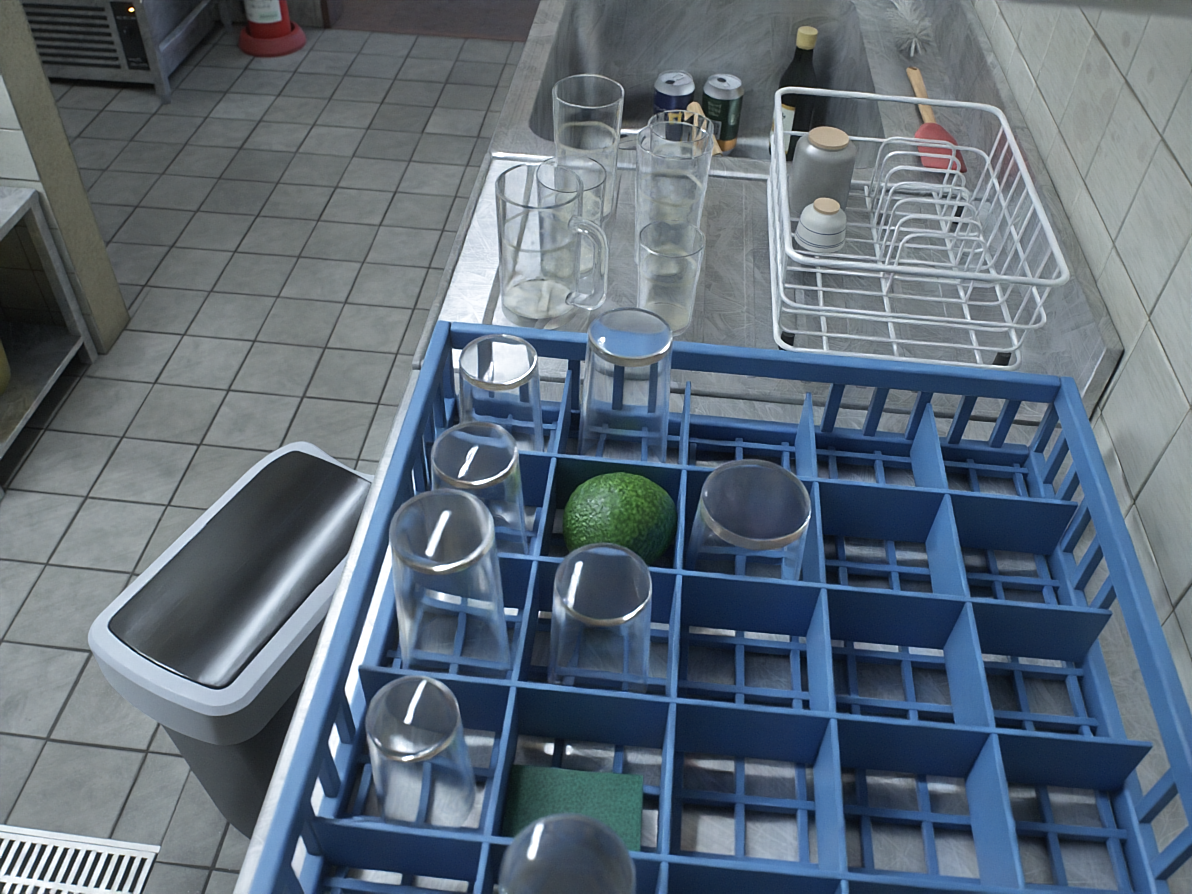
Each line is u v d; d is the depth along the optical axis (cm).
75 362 208.4
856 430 84.1
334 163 268.2
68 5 276.3
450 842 54.2
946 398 91.7
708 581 67.3
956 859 61.0
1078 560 78.1
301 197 256.0
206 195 255.2
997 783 57.7
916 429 82.6
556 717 62.6
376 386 206.8
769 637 72.0
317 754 54.3
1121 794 62.4
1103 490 69.8
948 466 83.3
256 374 207.9
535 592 67.1
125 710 152.7
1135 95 85.4
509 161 118.3
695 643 70.6
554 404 84.9
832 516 76.0
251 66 307.5
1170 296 76.4
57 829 139.0
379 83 302.0
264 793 120.2
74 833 138.7
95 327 205.4
